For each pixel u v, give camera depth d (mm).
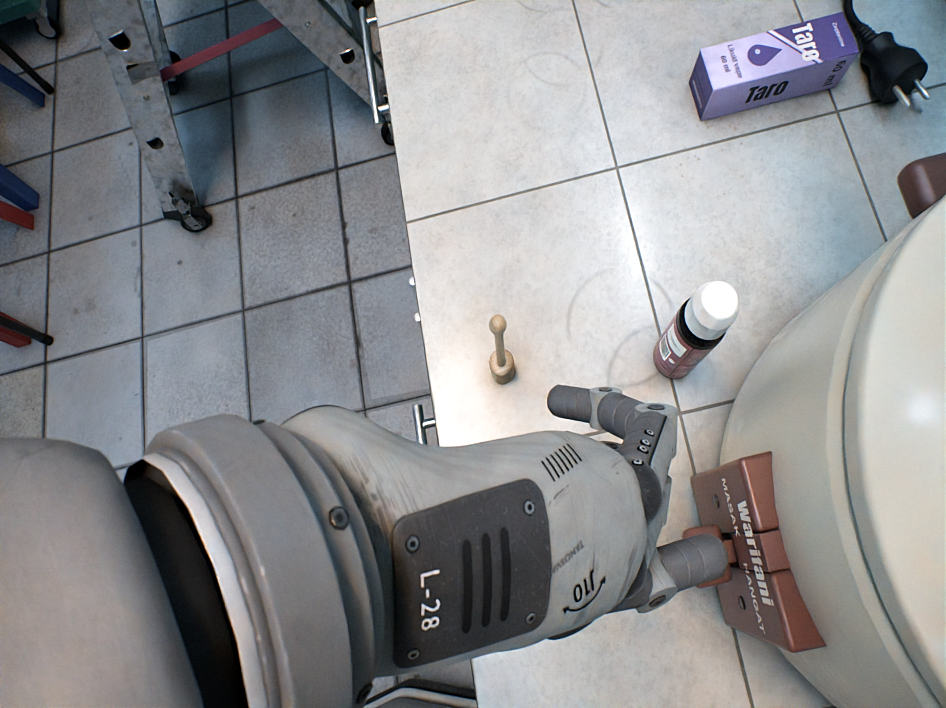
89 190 1634
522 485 134
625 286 476
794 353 310
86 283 1562
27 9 1646
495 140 524
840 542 240
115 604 77
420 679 1129
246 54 1669
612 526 145
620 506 148
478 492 129
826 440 248
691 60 516
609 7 540
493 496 130
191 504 90
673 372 434
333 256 1477
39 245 1614
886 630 225
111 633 76
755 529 301
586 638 419
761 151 487
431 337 489
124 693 73
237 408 1417
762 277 462
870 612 230
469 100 537
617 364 462
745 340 453
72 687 72
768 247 467
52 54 1777
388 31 568
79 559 79
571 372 466
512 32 548
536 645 423
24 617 74
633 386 457
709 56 472
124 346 1500
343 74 1316
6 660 72
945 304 215
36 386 1509
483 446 143
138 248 1565
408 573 119
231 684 85
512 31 549
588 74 527
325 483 104
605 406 241
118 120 1678
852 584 237
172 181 1415
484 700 419
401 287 1431
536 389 466
